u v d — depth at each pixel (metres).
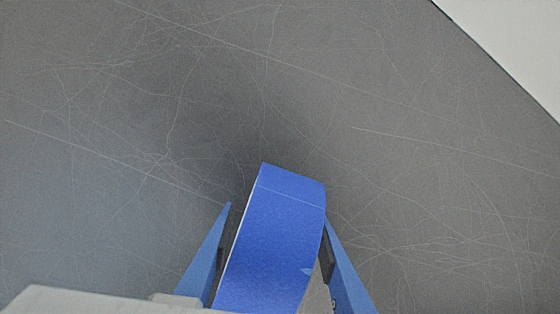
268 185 0.116
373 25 0.212
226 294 0.105
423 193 0.192
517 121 0.210
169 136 0.181
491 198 0.197
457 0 0.207
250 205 0.107
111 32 0.190
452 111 0.206
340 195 0.186
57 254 0.162
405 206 0.189
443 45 0.215
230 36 0.198
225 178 0.180
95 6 0.192
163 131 0.181
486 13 0.198
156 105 0.184
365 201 0.187
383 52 0.208
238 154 0.184
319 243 0.106
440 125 0.203
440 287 0.182
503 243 0.192
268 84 0.194
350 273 0.091
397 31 0.213
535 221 0.197
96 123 0.178
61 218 0.166
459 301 0.182
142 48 0.190
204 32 0.197
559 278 0.191
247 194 0.180
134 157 0.177
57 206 0.167
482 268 0.187
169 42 0.193
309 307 0.172
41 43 0.183
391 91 0.203
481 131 0.205
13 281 0.157
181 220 0.173
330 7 0.211
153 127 0.181
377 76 0.204
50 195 0.168
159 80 0.187
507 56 0.208
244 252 0.102
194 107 0.186
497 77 0.215
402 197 0.190
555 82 0.196
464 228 0.191
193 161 0.180
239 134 0.186
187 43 0.194
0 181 0.166
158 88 0.186
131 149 0.177
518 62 0.205
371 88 0.202
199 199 0.176
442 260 0.185
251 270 0.102
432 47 0.214
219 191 0.178
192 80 0.189
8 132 0.171
